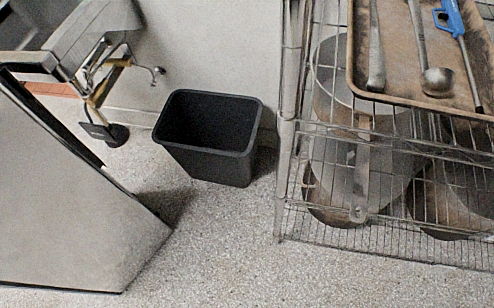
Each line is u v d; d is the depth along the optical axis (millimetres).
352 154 757
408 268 1017
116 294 1042
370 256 1060
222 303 1033
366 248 1077
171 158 1366
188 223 1203
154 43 918
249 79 981
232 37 825
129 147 1423
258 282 1061
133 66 1047
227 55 900
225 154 910
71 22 565
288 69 273
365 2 456
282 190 569
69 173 566
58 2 696
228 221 1192
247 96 1016
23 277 582
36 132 455
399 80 362
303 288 1032
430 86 318
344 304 985
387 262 1040
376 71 335
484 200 886
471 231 531
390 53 389
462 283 958
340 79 756
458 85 350
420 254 1036
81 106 1611
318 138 823
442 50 385
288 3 208
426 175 845
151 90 1182
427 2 449
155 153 1389
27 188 487
